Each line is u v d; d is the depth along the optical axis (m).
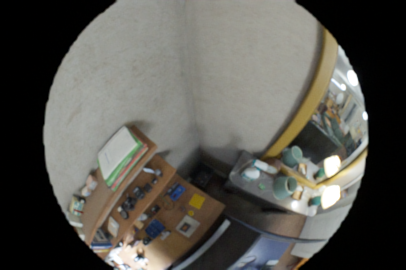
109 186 0.223
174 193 0.823
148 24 0.187
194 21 0.285
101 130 0.277
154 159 0.643
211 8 0.192
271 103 0.439
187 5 0.193
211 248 0.499
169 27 0.269
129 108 0.371
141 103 0.418
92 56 0.099
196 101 0.765
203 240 1.038
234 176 0.714
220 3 0.153
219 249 0.403
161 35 0.277
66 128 0.104
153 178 0.566
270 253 0.365
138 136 0.384
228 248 0.342
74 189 0.125
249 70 0.388
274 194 0.586
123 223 0.343
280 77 0.318
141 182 0.543
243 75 0.426
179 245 0.539
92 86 0.169
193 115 0.879
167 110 0.597
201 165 1.617
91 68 0.126
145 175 0.574
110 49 0.148
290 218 1.031
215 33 0.313
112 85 0.247
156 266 0.283
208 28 0.301
